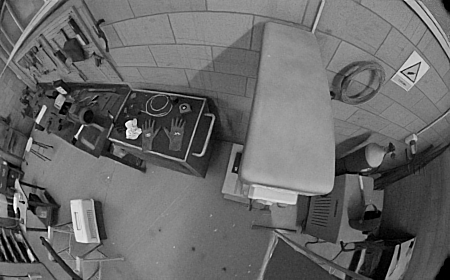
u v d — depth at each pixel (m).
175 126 1.018
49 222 1.380
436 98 0.280
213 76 0.964
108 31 0.699
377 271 0.831
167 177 1.879
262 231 1.568
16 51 0.659
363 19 0.329
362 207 0.866
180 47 0.787
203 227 1.629
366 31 0.365
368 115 0.796
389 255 0.802
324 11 0.395
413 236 0.546
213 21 0.599
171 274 1.386
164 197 1.783
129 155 1.822
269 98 0.354
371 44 0.400
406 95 0.472
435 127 0.417
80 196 1.785
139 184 1.855
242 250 1.494
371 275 0.843
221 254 1.489
